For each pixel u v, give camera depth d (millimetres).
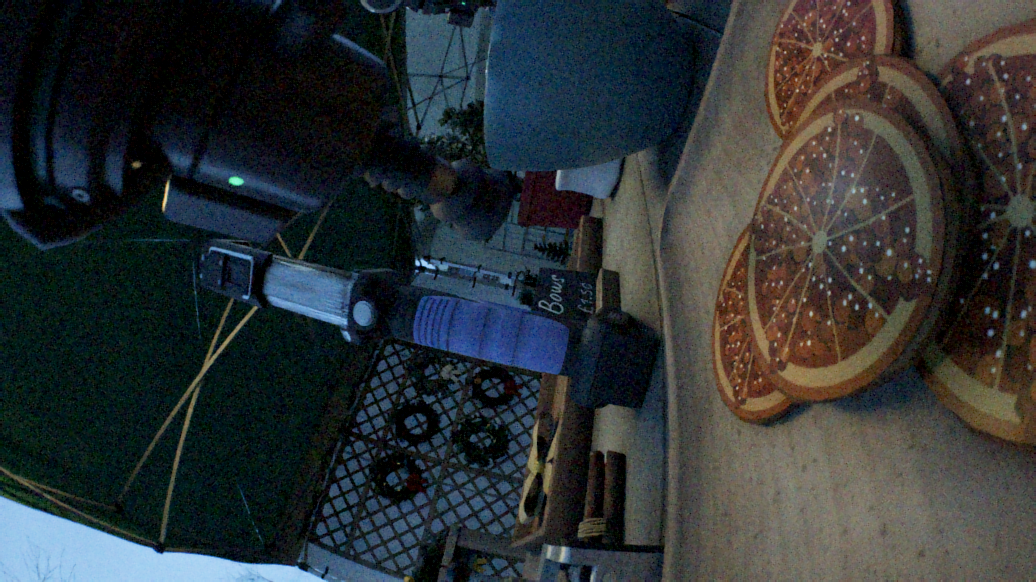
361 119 59
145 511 845
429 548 833
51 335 536
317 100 51
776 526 59
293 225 2359
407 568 1859
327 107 53
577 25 151
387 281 217
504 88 171
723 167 132
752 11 92
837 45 51
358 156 62
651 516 139
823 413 58
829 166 51
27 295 433
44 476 375
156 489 960
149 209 1117
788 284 63
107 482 674
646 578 87
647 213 274
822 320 50
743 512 74
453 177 98
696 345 129
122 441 826
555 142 203
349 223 2884
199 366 1618
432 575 733
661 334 198
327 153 57
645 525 142
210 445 1543
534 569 366
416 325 210
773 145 93
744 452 84
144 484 892
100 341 803
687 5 199
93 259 802
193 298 1655
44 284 519
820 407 59
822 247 53
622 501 181
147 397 1058
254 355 2053
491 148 212
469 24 407
